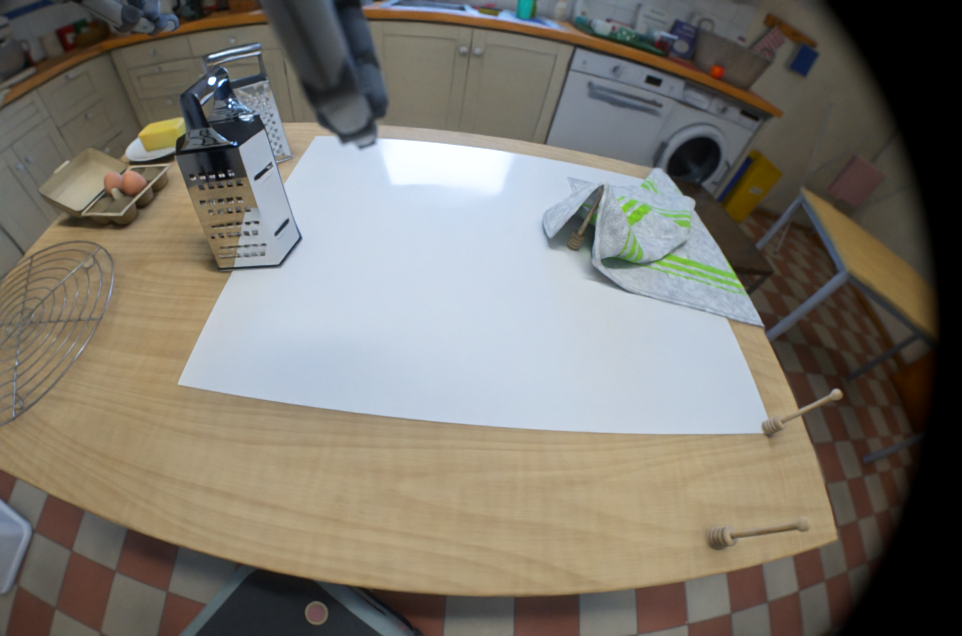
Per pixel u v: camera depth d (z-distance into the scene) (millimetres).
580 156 661
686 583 773
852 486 880
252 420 307
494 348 366
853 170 1229
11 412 278
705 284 445
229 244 383
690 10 1221
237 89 448
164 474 269
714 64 1133
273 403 318
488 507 272
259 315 377
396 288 409
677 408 328
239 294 394
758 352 380
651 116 1351
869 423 1055
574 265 451
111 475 260
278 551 243
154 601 705
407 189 534
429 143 638
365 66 144
